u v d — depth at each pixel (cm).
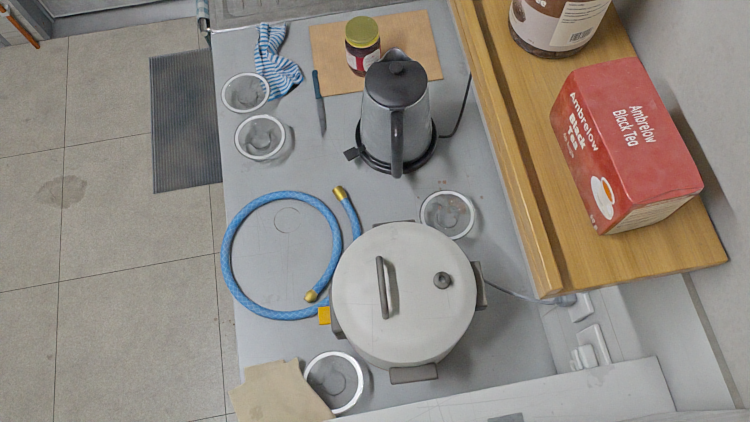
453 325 81.0
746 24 40.8
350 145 117.1
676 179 41.0
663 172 41.2
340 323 82.9
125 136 223.9
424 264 83.7
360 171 114.7
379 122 100.4
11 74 237.1
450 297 82.0
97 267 202.9
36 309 197.5
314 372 99.6
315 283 105.9
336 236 107.5
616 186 41.9
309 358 100.5
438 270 83.5
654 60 53.1
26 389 187.1
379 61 99.5
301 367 100.0
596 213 46.2
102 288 199.9
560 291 45.6
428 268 83.5
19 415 183.9
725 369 50.3
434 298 81.7
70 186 215.9
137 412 183.3
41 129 226.2
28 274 202.6
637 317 64.5
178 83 232.4
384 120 99.1
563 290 45.6
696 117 48.4
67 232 208.5
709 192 48.5
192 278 200.4
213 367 188.2
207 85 231.6
